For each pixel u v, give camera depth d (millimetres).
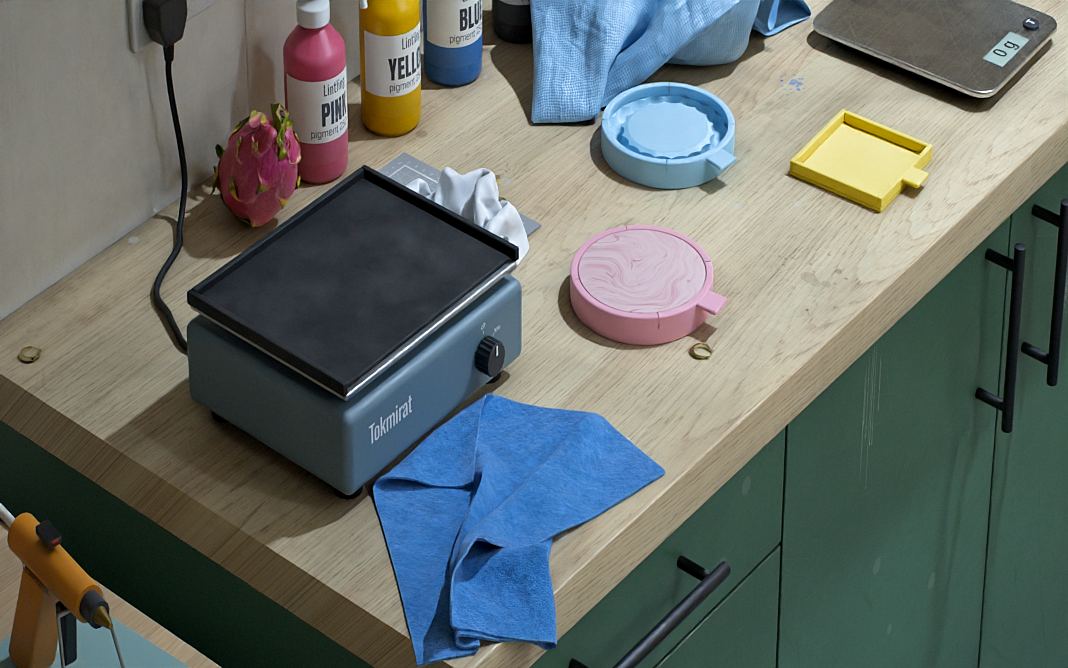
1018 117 3020
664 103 3002
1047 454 3288
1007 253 3077
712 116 3004
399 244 2656
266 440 2575
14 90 2694
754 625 2839
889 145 2974
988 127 3006
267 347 2537
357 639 2460
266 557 2508
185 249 2841
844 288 2790
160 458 2594
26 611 2389
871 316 2783
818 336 2732
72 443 2647
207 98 2908
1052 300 3195
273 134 2797
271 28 2958
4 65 2676
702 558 2724
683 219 2879
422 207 2702
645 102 3018
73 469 2659
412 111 2990
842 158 2956
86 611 2313
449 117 3021
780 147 2978
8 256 2742
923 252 2836
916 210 2891
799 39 3139
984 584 3245
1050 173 3016
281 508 2541
